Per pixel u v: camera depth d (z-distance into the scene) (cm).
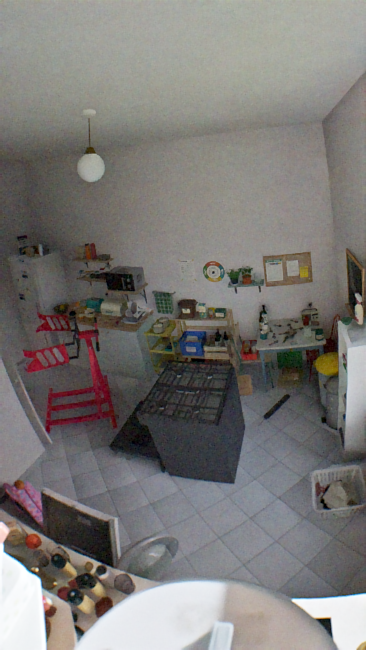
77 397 237.9
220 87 171.7
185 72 139.3
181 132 318.3
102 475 129.6
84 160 168.2
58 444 153.0
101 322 305.6
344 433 160.0
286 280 337.7
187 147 366.3
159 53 112.9
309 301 333.1
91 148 176.3
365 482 119.3
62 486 103.0
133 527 81.6
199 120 263.8
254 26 100.7
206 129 318.2
